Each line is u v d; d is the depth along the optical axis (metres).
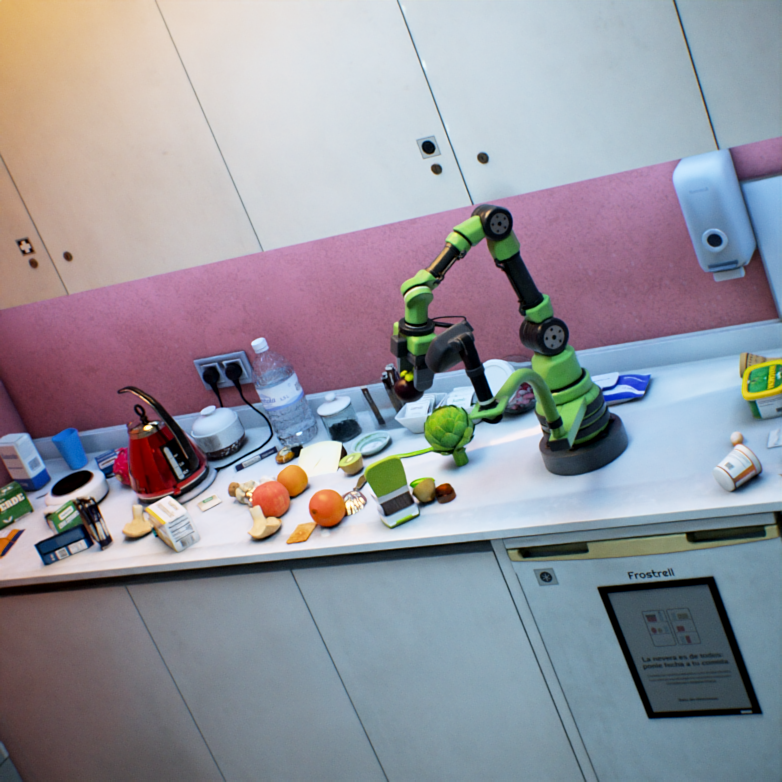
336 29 2.927
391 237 3.506
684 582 2.896
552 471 3.117
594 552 2.945
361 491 3.376
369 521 3.231
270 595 3.366
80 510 3.563
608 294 3.363
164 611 3.527
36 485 4.099
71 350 4.070
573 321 3.432
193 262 3.342
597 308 3.391
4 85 3.300
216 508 3.579
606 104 2.792
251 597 3.392
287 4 2.941
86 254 3.448
